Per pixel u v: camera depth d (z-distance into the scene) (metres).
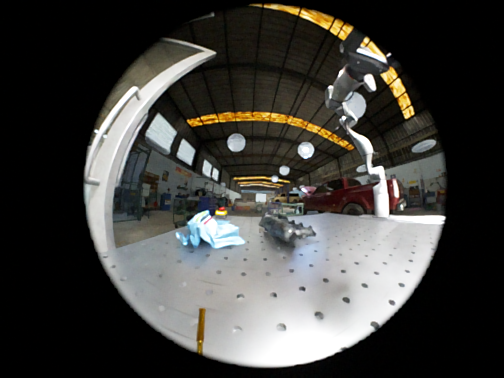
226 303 0.057
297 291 0.082
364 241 0.168
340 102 0.198
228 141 6.906
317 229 0.382
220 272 0.123
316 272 0.117
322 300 0.055
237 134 6.346
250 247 0.238
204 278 0.091
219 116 4.611
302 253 0.197
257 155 11.069
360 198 1.712
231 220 0.569
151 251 0.087
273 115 5.179
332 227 0.377
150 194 1.985
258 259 0.179
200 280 0.084
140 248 0.072
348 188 2.172
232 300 0.064
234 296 0.072
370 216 0.382
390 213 0.981
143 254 0.065
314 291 0.075
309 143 7.681
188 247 0.168
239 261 0.164
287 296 0.075
